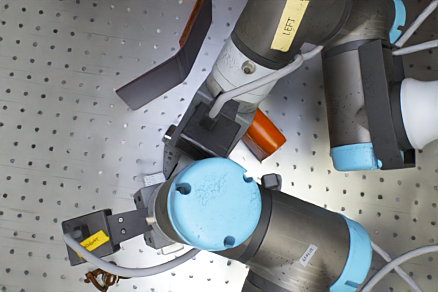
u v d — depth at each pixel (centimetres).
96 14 58.8
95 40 58.4
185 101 57.6
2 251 55.1
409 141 33.2
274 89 57.9
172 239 32.1
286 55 34.2
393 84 34.1
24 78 57.7
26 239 55.3
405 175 56.9
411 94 32.4
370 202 56.4
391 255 55.7
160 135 57.0
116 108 57.4
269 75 29.2
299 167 56.8
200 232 24.4
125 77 57.9
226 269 55.2
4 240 55.3
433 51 58.8
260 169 56.7
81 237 34.0
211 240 24.5
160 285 54.9
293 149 57.1
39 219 55.6
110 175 56.4
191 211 24.5
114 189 56.2
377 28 35.3
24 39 58.2
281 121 57.5
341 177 56.7
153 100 57.6
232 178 25.7
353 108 34.9
